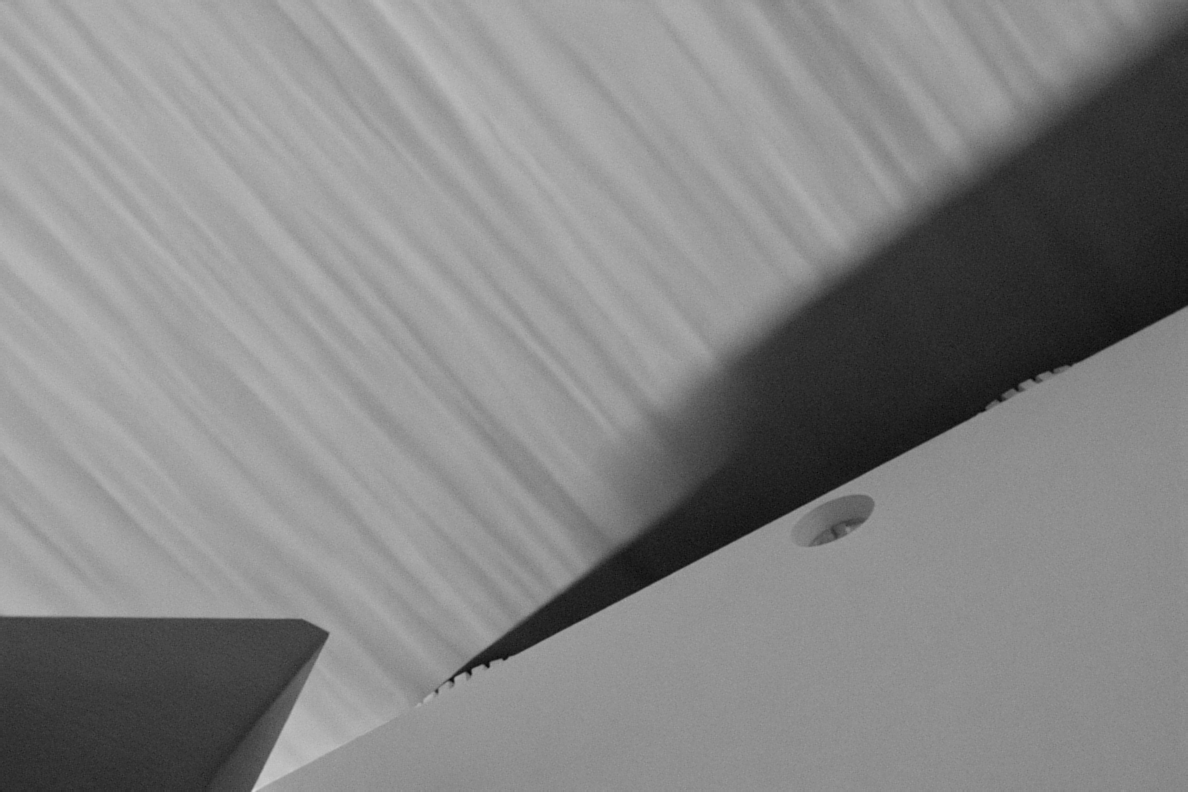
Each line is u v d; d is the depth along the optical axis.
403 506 0.092
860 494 0.085
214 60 0.084
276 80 0.085
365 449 0.091
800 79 0.087
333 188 0.086
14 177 0.085
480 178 0.087
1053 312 0.092
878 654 0.070
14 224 0.085
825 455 0.093
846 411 0.093
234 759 0.054
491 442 0.091
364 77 0.085
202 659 0.060
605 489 0.093
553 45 0.085
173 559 0.091
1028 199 0.090
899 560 0.076
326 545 0.092
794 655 0.073
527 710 0.081
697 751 0.070
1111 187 0.091
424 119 0.086
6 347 0.087
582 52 0.086
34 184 0.085
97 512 0.090
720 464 0.093
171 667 0.057
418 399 0.090
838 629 0.073
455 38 0.085
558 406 0.091
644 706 0.076
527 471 0.092
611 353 0.090
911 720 0.064
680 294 0.090
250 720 0.055
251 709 0.057
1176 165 0.091
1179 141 0.090
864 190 0.089
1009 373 0.093
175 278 0.087
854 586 0.076
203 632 0.064
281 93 0.085
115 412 0.089
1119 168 0.090
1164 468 0.072
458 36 0.085
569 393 0.091
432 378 0.090
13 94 0.084
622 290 0.089
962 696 0.064
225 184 0.086
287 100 0.085
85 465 0.089
